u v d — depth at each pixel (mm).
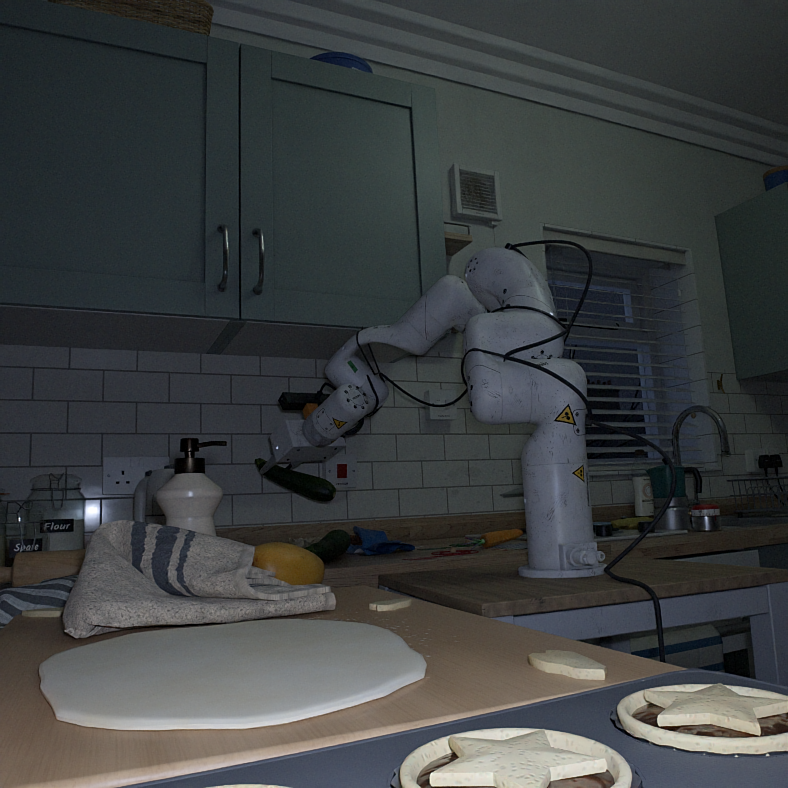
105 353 1578
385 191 1594
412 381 1906
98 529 550
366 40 1995
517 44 2152
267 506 1678
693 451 2446
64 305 1251
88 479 1518
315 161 1530
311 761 203
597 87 2346
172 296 1338
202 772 196
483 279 1169
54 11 1330
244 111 1468
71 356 1546
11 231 1239
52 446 1498
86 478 1517
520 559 1234
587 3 2003
